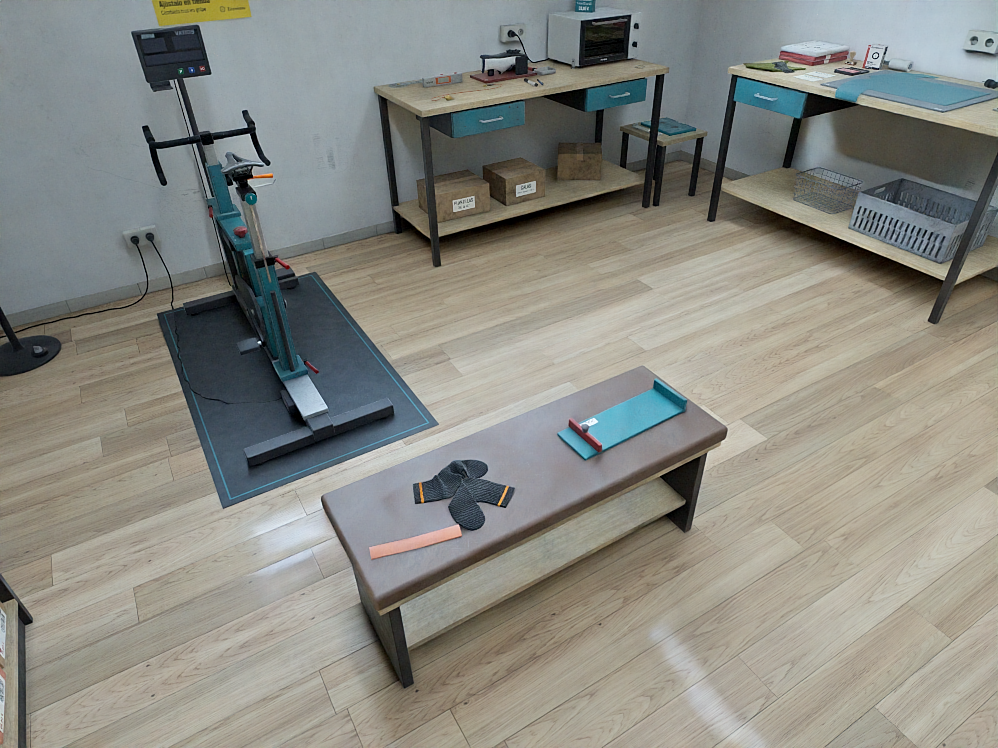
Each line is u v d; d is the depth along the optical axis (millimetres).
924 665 1784
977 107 2898
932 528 2159
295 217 3797
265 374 2938
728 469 2399
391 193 3977
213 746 1657
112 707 1743
